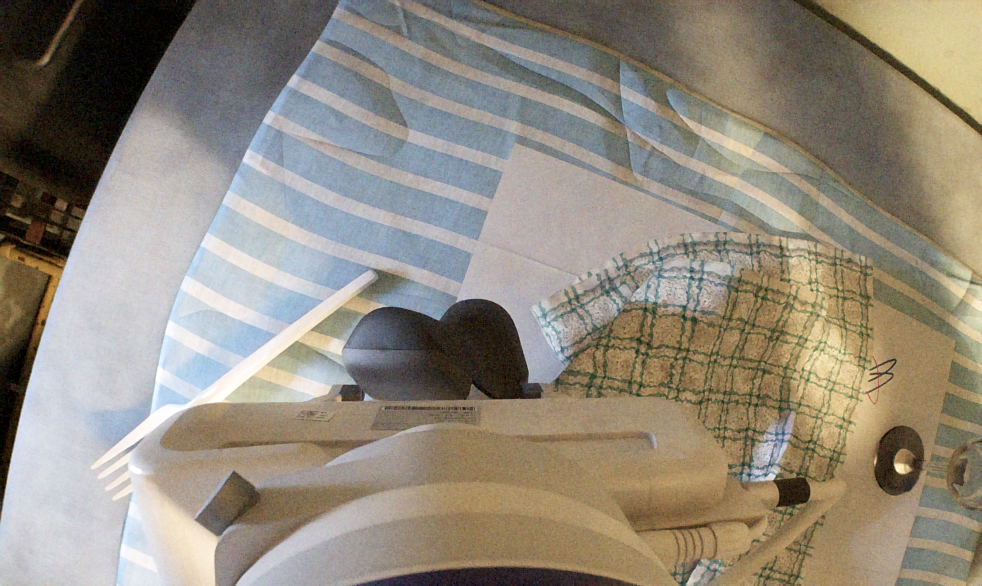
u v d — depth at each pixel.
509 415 0.192
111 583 0.264
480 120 0.333
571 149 0.351
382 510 0.074
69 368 0.258
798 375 0.387
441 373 0.201
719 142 0.382
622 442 0.186
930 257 0.442
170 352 0.278
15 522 0.243
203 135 0.282
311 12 0.299
